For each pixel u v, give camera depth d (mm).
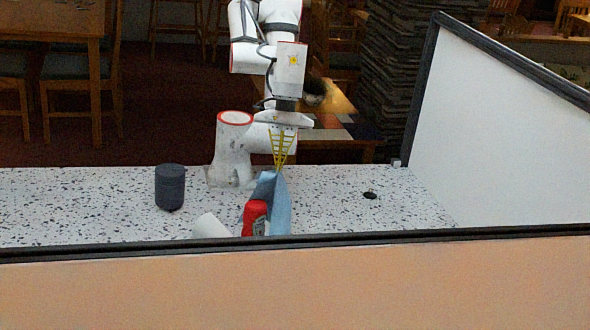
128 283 661
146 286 668
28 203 1757
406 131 2211
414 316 796
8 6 3719
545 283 828
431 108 2088
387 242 736
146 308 683
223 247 687
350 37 7012
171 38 5978
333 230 1819
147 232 1697
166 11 5843
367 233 749
